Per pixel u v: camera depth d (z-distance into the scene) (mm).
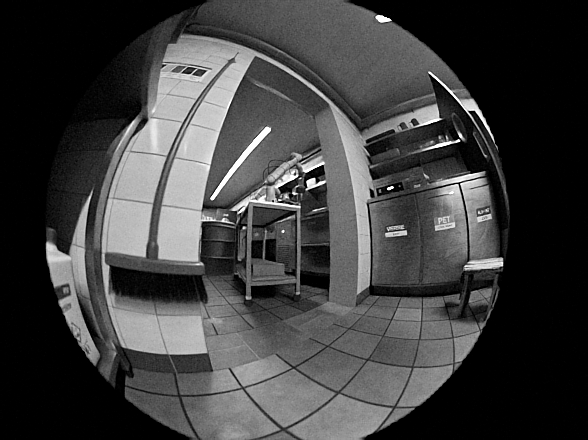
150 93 168
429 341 189
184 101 342
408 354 205
